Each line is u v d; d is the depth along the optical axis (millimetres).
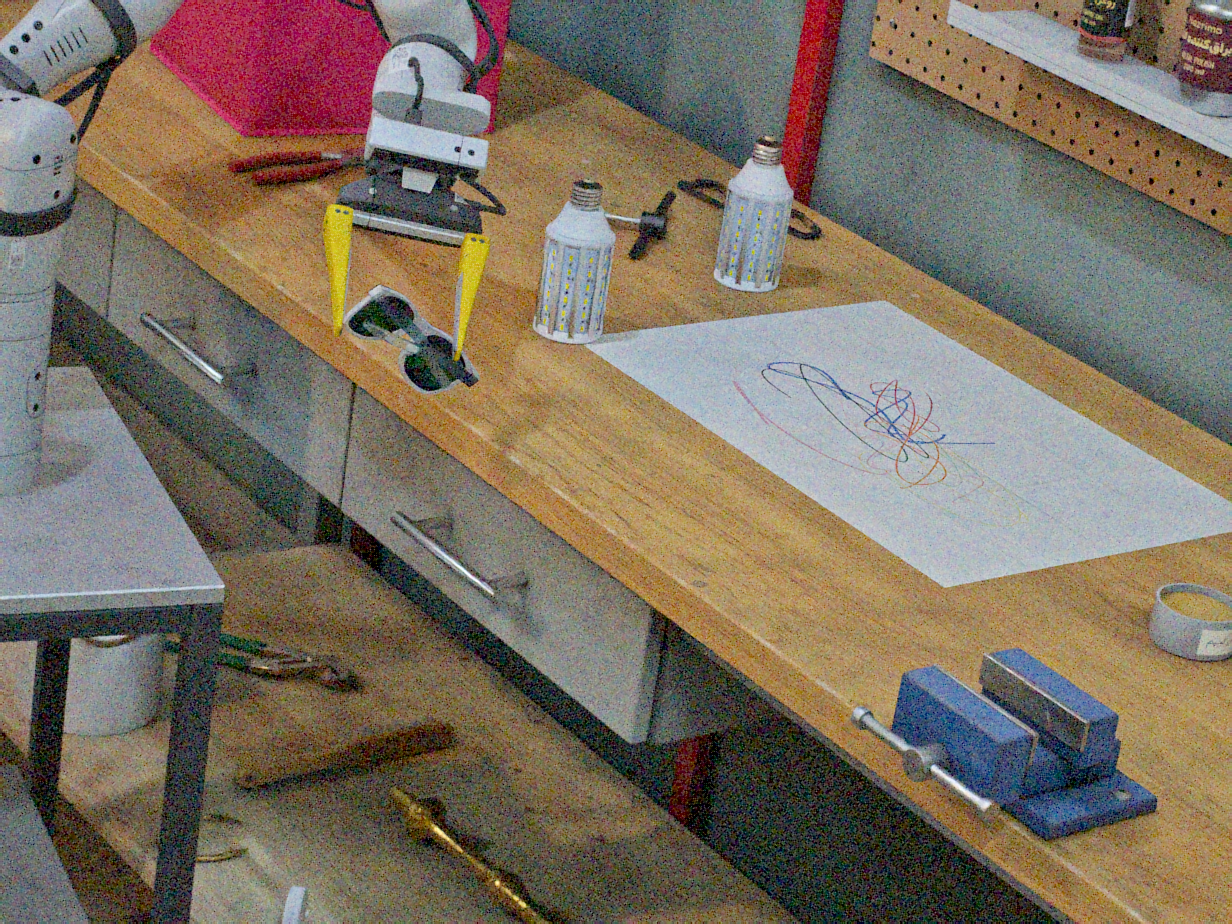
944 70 2958
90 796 3251
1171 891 2006
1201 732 2216
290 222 2872
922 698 2048
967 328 2891
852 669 2222
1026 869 2049
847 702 2176
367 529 2693
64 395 2837
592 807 3388
